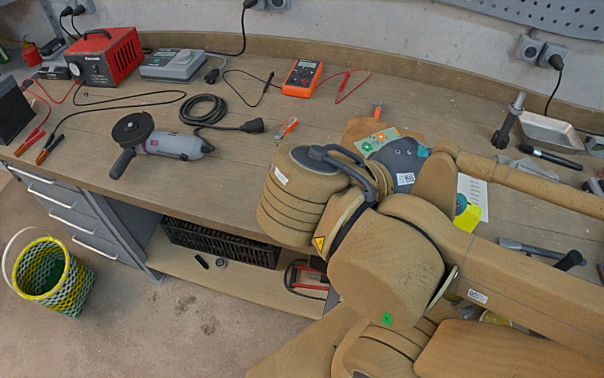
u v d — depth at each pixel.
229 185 0.772
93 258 1.627
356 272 0.223
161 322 1.422
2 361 1.237
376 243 0.222
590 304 0.153
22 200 1.890
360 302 0.250
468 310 1.101
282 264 1.399
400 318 0.219
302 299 1.299
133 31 1.047
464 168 0.226
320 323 0.554
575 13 0.675
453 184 0.234
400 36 0.971
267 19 1.063
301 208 0.265
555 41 0.776
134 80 1.088
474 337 0.262
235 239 1.474
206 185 0.774
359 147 0.837
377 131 0.860
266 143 0.857
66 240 1.695
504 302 0.205
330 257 0.265
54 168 0.828
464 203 0.383
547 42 0.779
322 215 0.269
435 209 0.236
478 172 0.218
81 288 1.414
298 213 0.268
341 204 0.252
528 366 0.207
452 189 0.238
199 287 1.540
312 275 1.321
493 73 0.942
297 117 0.919
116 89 1.061
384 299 0.219
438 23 0.890
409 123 0.900
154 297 1.501
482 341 0.252
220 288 1.332
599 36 0.693
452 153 0.230
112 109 0.985
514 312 0.202
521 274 0.183
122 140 0.772
